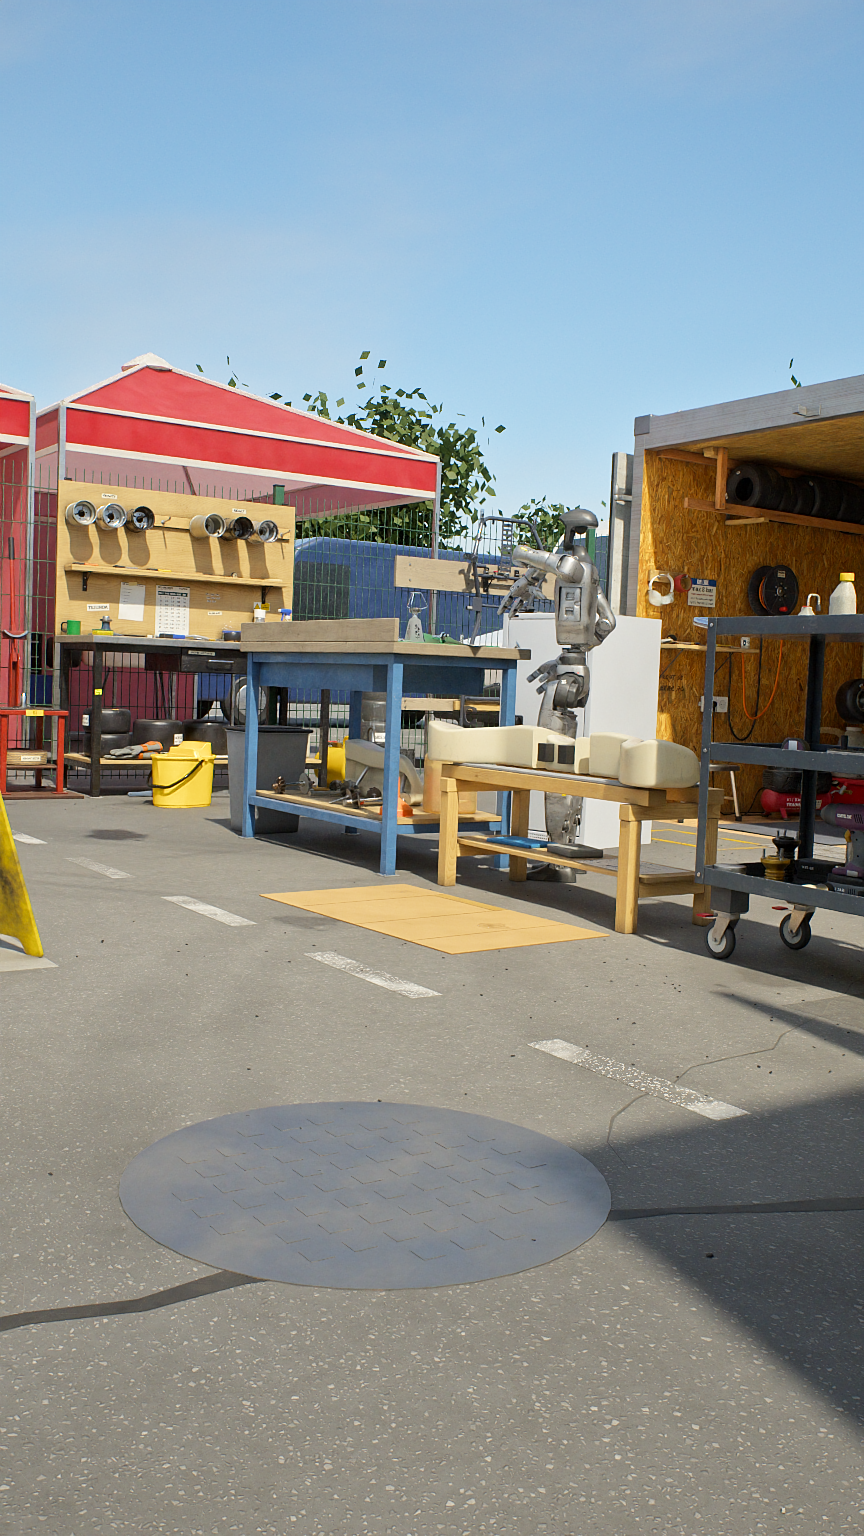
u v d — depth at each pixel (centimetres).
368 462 1010.6
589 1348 139.7
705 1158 197.8
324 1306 146.7
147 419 911.4
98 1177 181.2
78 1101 212.5
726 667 754.8
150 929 355.3
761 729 774.7
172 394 1070.0
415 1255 160.1
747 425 647.7
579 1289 153.2
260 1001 281.9
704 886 391.3
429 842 569.7
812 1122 216.4
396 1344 138.9
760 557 763.8
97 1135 197.4
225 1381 130.3
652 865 402.1
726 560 748.6
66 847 509.2
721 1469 118.9
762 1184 188.2
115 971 304.5
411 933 361.9
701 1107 221.5
